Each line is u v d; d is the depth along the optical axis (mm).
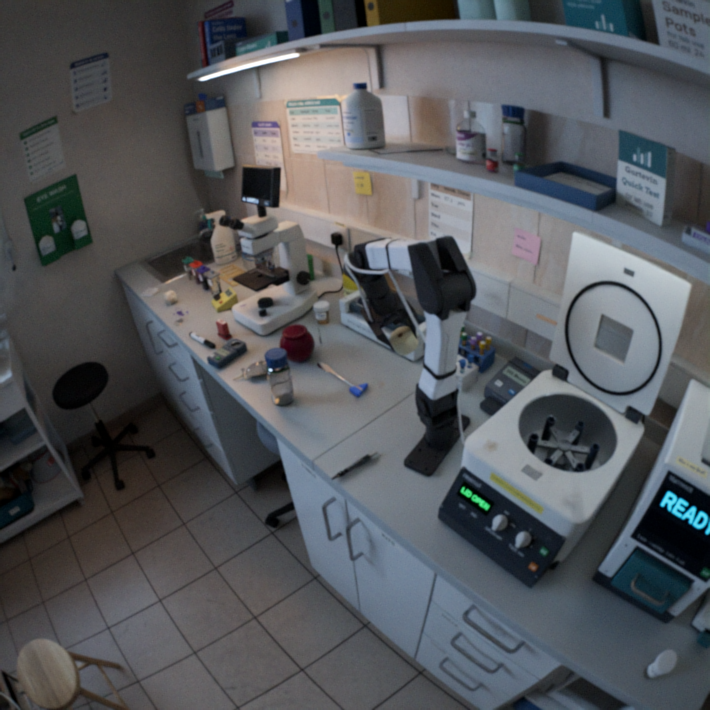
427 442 992
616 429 746
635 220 584
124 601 1584
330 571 1447
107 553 1790
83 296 2059
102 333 2220
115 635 1436
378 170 974
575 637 577
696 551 449
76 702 1113
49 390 2110
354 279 1018
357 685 1279
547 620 623
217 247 1890
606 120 666
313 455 1023
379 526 887
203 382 1641
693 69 307
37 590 1567
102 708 1121
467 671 960
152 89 1774
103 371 1998
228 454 1870
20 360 1924
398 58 991
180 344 1524
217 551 1811
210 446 1949
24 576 1621
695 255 477
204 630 1493
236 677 1321
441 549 792
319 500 1163
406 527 844
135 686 1243
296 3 831
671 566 488
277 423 1117
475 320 1265
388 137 1177
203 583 1678
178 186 2151
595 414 819
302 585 1659
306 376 1255
